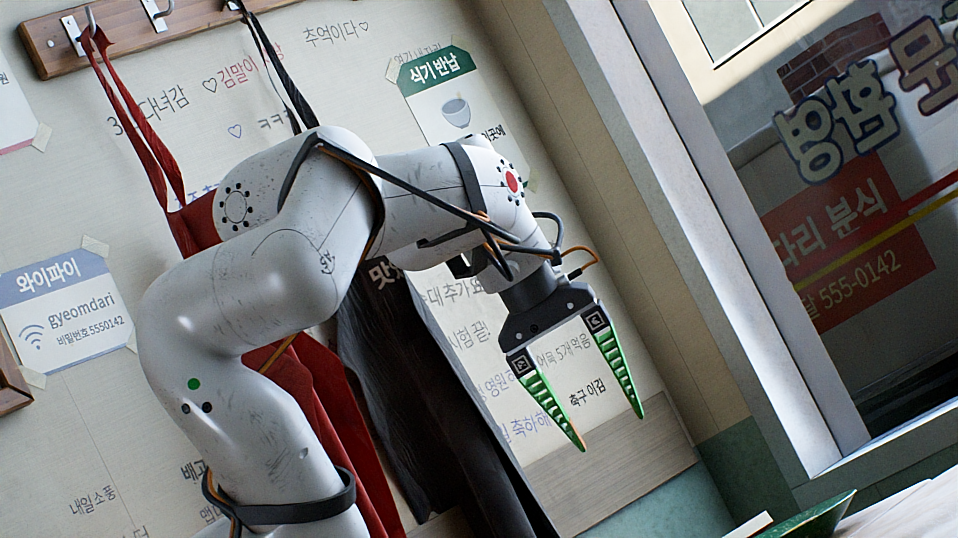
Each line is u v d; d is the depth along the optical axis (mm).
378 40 3122
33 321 2624
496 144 3184
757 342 3122
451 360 2852
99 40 2774
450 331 3007
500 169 2133
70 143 2748
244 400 1833
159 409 2686
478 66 3221
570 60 3169
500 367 3037
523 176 3193
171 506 2647
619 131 3143
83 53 2783
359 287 2911
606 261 3224
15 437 2556
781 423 3093
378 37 3124
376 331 2909
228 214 1942
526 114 3244
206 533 1884
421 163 2069
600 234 3218
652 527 3097
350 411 2748
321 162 1882
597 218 3213
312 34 3052
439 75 3166
